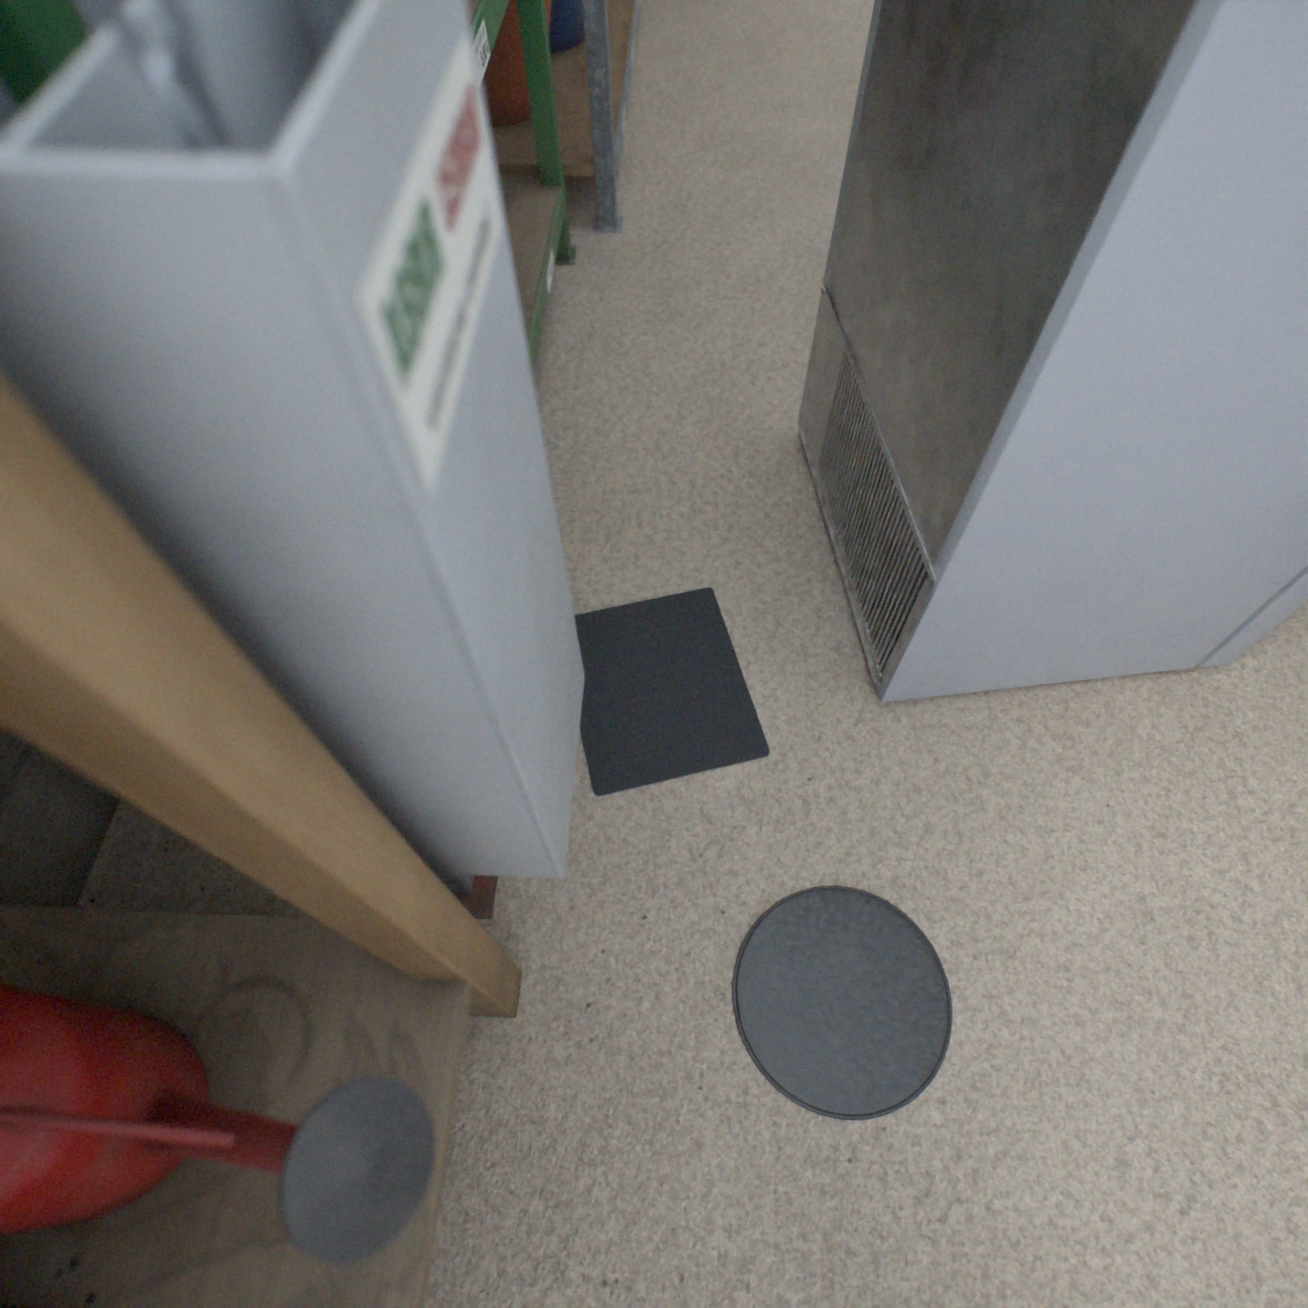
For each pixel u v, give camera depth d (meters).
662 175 1.598
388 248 0.206
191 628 0.244
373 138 0.195
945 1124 0.739
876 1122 0.740
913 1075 0.757
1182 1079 0.758
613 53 1.623
